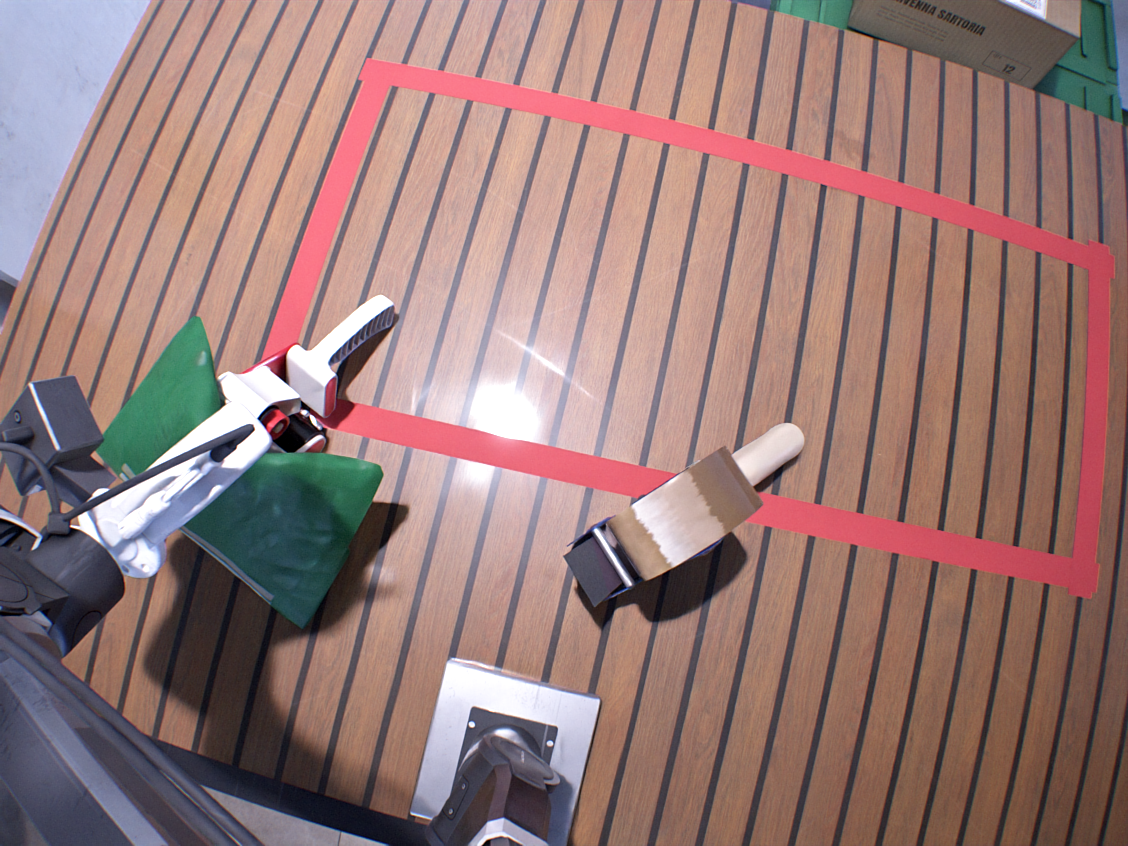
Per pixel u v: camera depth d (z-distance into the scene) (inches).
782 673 24.50
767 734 24.08
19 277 43.10
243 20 29.59
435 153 28.21
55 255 27.33
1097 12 39.46
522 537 25.35
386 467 25.77
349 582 24.97
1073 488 25.84
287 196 27.82
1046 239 27.88
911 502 25.70
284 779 23.59
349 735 23.94
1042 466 26.00
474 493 25.63
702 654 24.62
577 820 23.48
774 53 29.38
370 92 28.76
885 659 24.59
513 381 26.42
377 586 24.96
